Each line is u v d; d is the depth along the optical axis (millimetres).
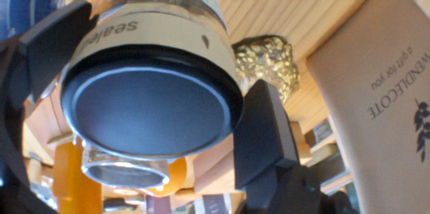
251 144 65
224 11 146
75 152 245
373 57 134
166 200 548
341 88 161
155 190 234
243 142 70
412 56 96
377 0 127
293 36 175
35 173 260
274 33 170
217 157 287
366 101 136
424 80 84
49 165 352
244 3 142
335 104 162
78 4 50
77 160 241
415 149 83
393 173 97
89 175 146
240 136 74
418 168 75
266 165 53
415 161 80
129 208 624
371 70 135
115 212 694
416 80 92
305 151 280
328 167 1861
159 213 510
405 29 101
